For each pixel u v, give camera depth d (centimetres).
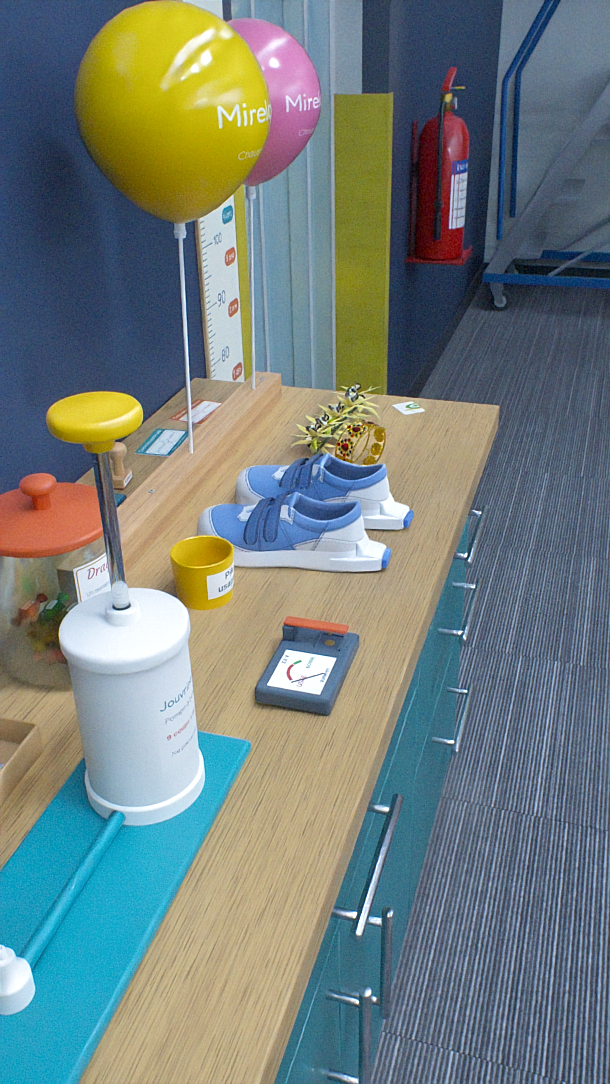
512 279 451.3
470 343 420.8
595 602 244.3
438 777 166.2
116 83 96.6
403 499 122.7
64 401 62.2
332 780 79.6
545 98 459.9
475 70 398.3
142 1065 59.1
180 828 73.3
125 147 99.1
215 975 64.3
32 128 110.2
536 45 450.5
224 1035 60.6
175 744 71.9
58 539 83.2
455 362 400.3
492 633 233.6
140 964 65.1
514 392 369.8
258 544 107.4
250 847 73.6
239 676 91.8
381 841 90.3
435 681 144.5
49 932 64.3
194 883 70.8
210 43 97.2
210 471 128.7
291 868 71.8
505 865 172.5
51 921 64.8
